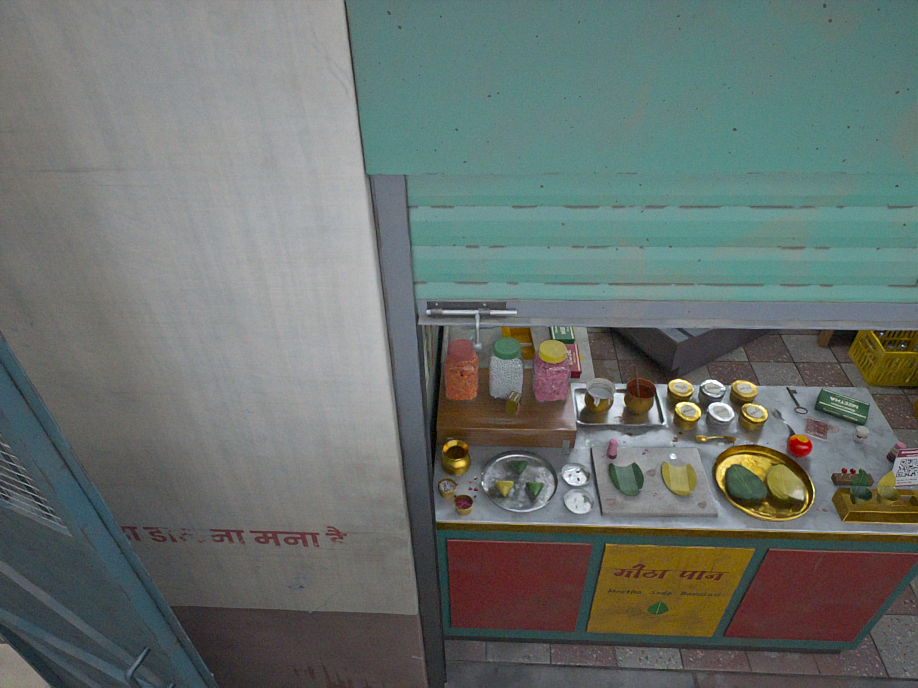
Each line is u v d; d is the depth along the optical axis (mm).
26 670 2532
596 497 2053
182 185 1024
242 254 1103
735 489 2028
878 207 1048
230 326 1209
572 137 944
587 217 1081
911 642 2518
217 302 1173
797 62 862
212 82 916
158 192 1034
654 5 827
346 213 1041
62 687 2215
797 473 2099
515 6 836
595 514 2006
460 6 839
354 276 1120
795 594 2177
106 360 1282
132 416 1386
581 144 950
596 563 2131
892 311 1164
